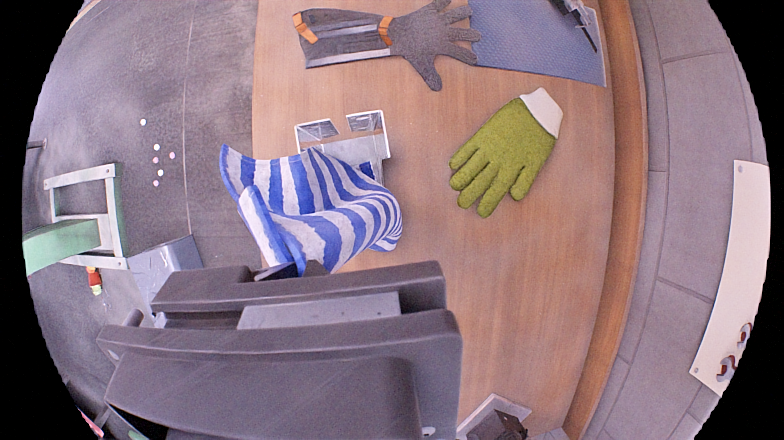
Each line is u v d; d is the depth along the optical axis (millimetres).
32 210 1029
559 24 451
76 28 888
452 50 440
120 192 1171
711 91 260
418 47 434
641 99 411
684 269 354
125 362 51
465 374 536
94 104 1072
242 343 56
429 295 72
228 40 1153
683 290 351
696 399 243
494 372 545
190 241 1223
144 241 1239
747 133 193
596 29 460
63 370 1219
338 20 407
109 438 1383
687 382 287
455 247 492
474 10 433
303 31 402
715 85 246
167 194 1225
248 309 69
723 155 261
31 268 535
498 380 550
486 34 442
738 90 189
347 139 446
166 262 1045
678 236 372
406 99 447
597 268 538
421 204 474
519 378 557
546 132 462
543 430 604
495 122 452
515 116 451
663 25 322
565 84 472
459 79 451
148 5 1032
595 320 560
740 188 221
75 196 1127
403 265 75
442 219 482
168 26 1085
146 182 1199
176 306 69
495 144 454
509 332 532
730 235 245
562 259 522
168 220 1243
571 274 531
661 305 400
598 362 527
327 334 57
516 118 452
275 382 51
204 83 1172
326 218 185
